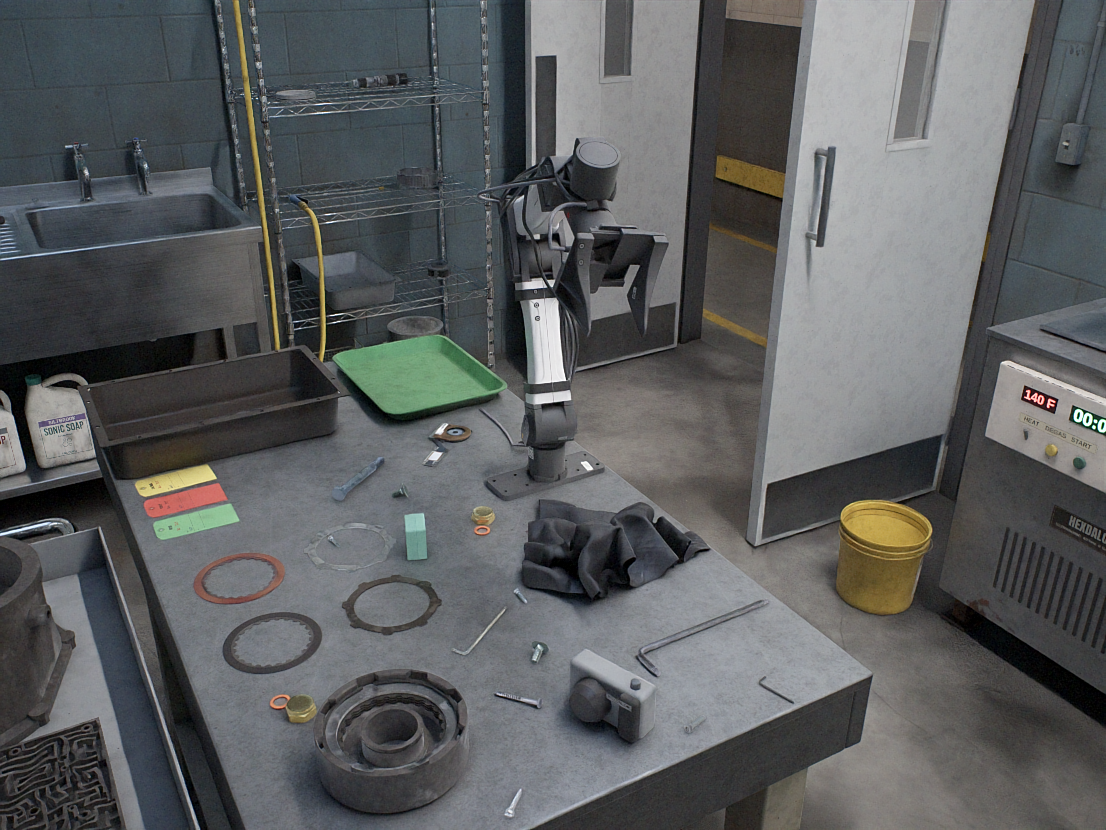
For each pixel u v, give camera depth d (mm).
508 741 1172
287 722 1198
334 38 3630
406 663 1293
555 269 1603
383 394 2017
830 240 2797
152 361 3748
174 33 3371
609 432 3876
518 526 1586
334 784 1076
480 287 3899
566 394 1631
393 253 4060
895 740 2430
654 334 4527
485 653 1312
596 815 1111
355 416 1934
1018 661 2693
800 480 3129
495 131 4078
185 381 1930
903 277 2990
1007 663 2685
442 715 1150
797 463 3094
